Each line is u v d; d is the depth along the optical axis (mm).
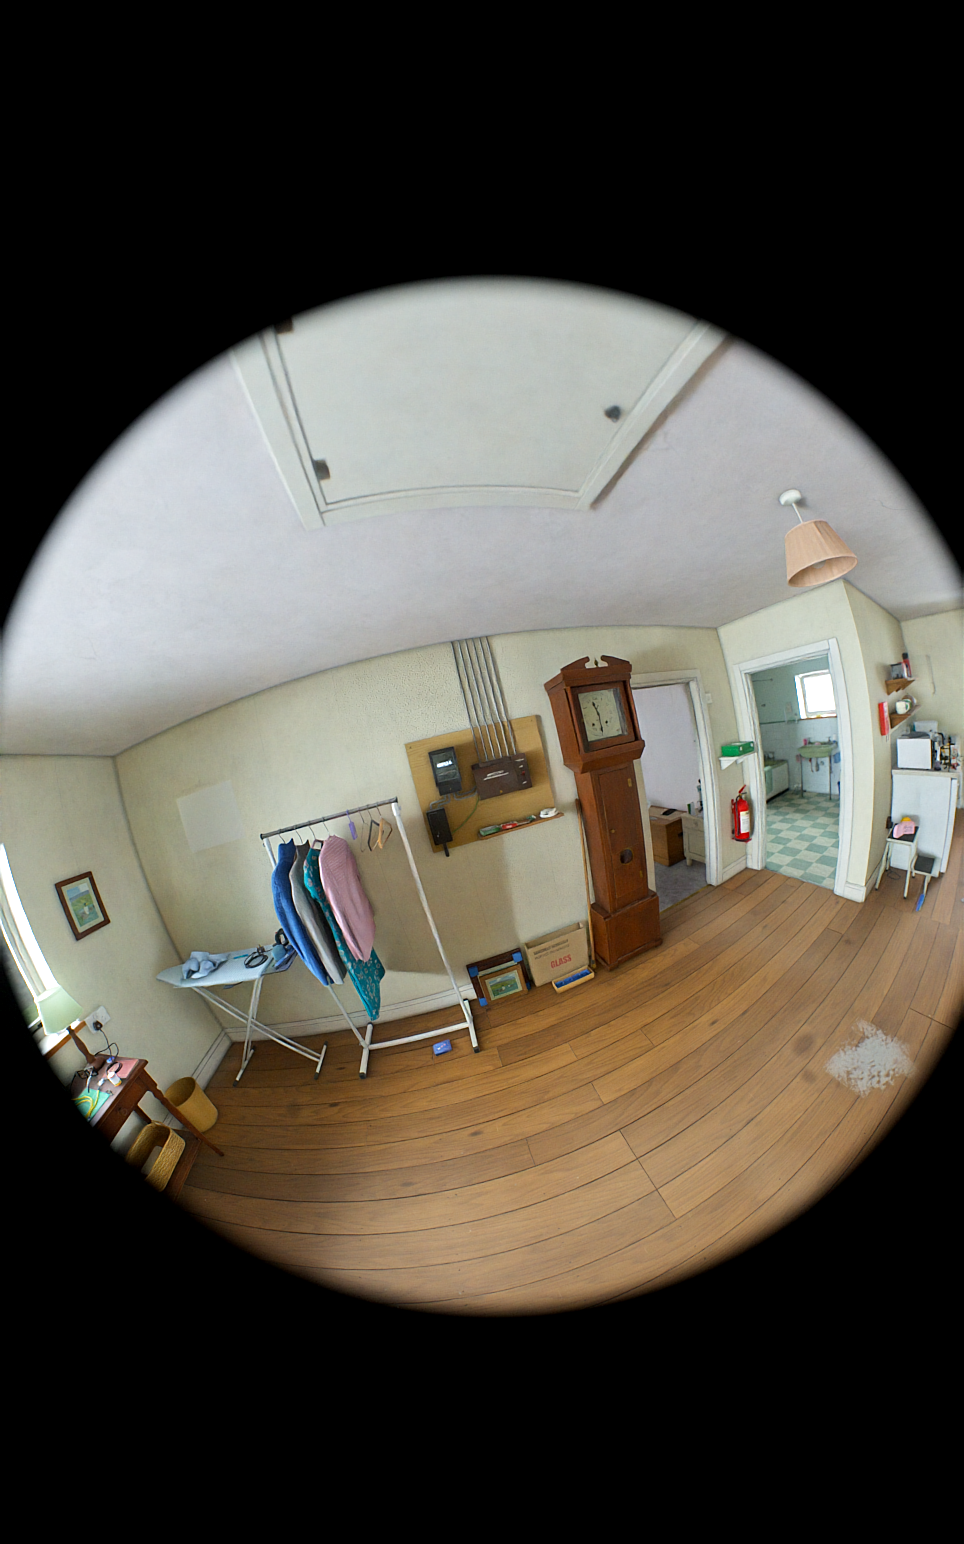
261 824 1534
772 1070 768
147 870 1332
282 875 1200
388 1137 936
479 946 1908
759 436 325
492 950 1932
